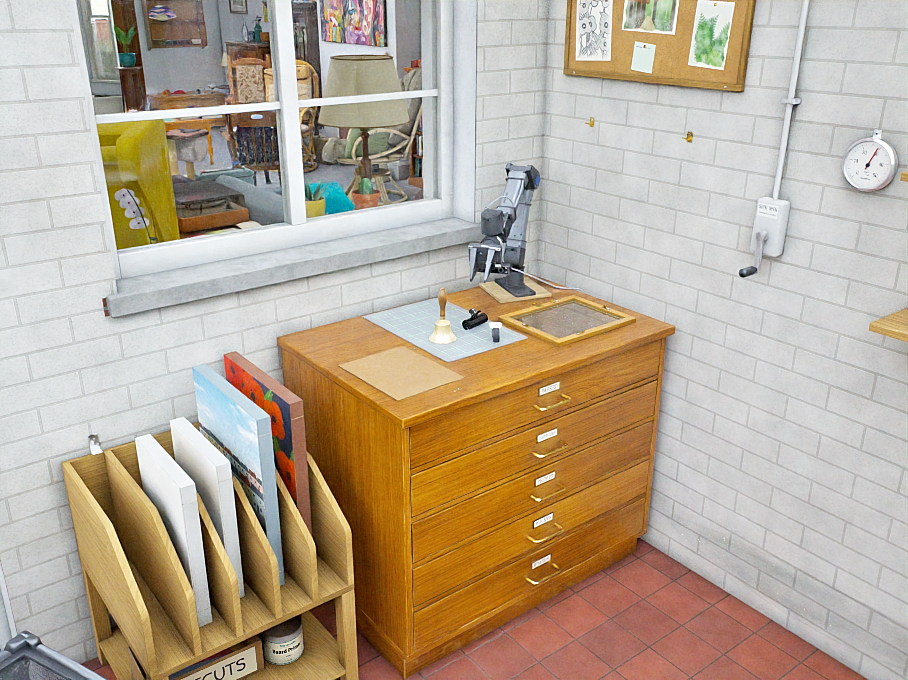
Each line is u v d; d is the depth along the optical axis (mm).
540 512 2539
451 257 2886
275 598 2120
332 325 2638
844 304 2235
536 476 2476
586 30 2698
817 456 2405
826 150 2179
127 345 2291
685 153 2519
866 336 2209
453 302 2832
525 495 2472
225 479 2079
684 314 2660
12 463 2203
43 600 2369
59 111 2020
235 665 2292
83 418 2279
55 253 2110
